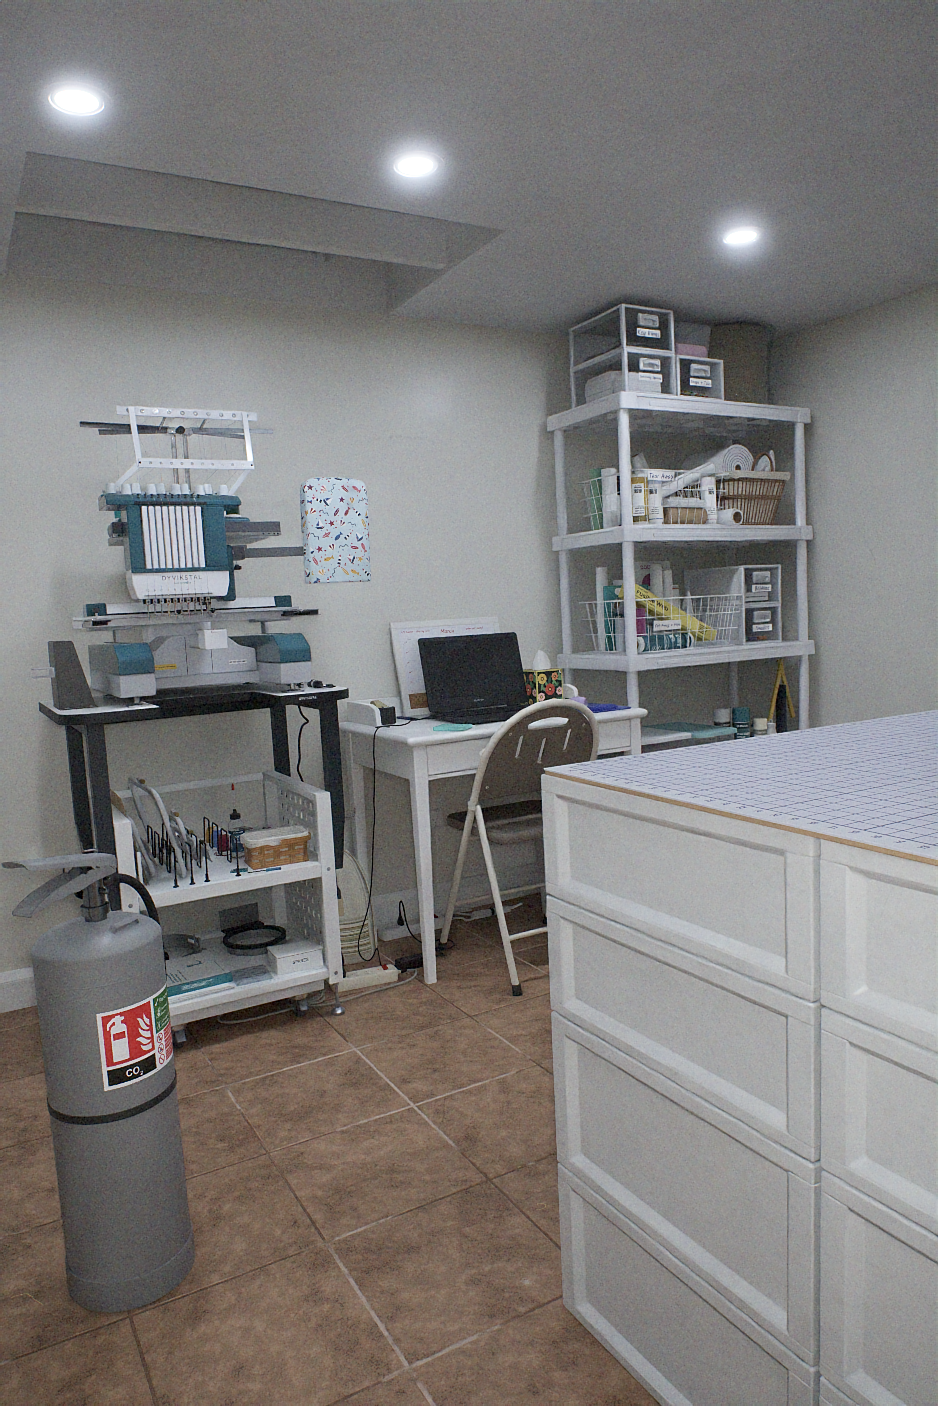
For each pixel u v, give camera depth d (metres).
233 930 2.828
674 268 2.860
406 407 3.230
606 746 3.041
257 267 2.945
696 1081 1.140
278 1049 2.406
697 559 3.921
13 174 2.033
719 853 1.088
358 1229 1.677
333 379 3.095
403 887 3.350
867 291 3.158
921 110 1.954
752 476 3.440
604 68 1.754
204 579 2.388
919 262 2.891
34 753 2.728
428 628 3.308
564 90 1.825
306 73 1.720
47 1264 1.613
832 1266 0.976
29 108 1.775
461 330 3.313
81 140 1.909
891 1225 0.906
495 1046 2.363
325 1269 1.574
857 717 3.552
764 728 3.564
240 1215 1.731
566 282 2.941
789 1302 1.035
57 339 2.680
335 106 1.841
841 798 1.063
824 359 3.518
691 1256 1.179
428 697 3.110
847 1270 0.961
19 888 2.732
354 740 3.099
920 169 2.238
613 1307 1.367
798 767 1.266
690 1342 1.218
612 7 1.569
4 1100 2.200
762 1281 1.091
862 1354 0.969
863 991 0.925
